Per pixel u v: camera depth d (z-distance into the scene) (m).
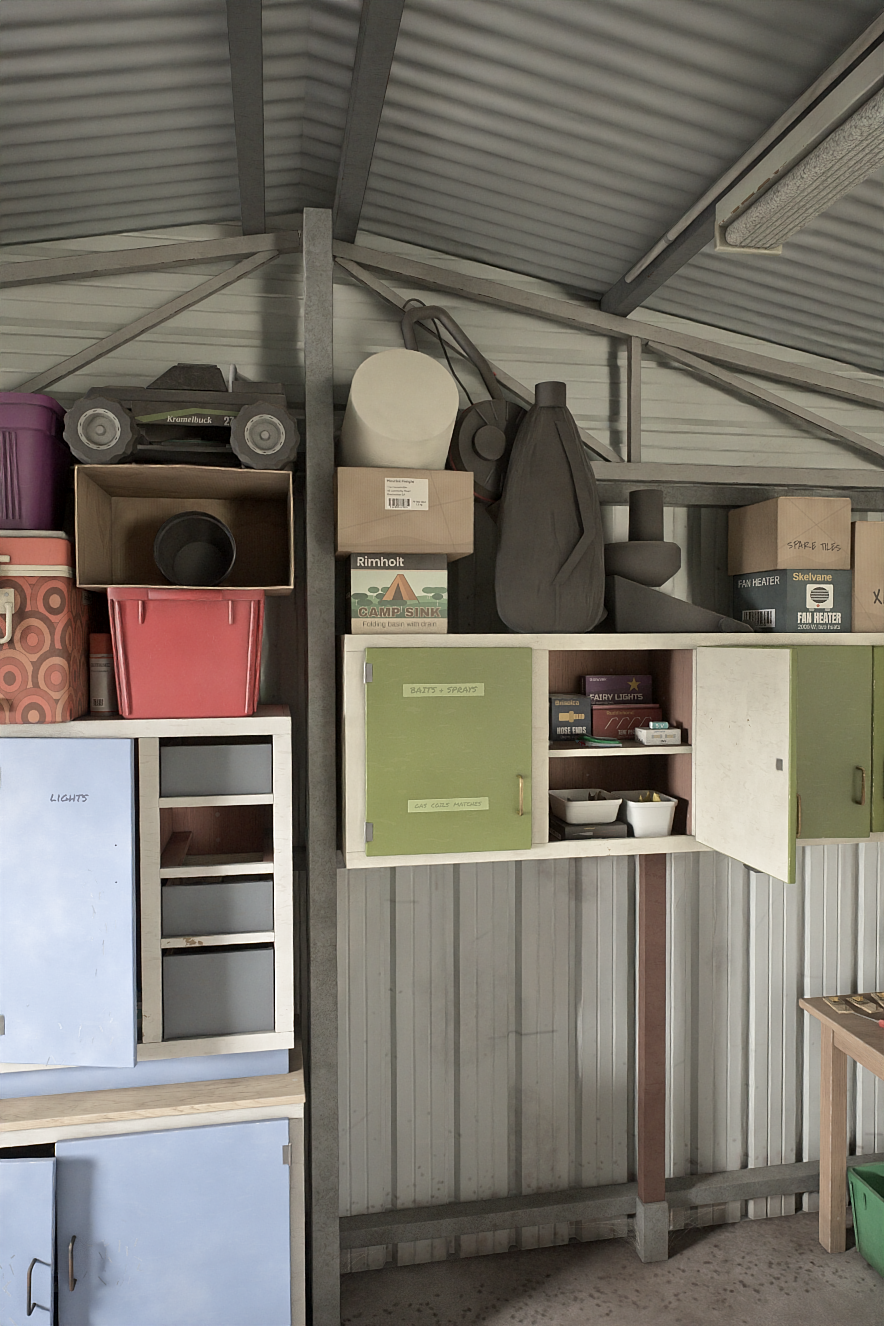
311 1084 2.288
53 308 2.406
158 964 2.035
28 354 2.398
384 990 2.645
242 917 2.080
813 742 2.326
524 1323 2.425
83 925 1.936
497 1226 2.627
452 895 2.675
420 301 2.342
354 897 2.596
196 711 2.037
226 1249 2.021
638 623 2.376
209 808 2.431
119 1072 2.080
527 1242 2.719
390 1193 2.665
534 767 2.245
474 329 2.614
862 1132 2.916
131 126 1.967
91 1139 1.965
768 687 1.971
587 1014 2.734
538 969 2.704
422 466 2.184
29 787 1.937
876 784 2.397
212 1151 2.009
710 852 2.793
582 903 2.722
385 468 2.155
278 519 2.424
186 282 2.466
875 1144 2.928
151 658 2.009
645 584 2.416
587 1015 2.734
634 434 2.600
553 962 2.713
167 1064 2.099
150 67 1.788
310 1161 2.478
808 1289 2.548
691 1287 2.557
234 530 2.404
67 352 2.415
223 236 2.480
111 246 2.428
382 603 2.216
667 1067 2.786
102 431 1.937
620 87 1.766
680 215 2.188
